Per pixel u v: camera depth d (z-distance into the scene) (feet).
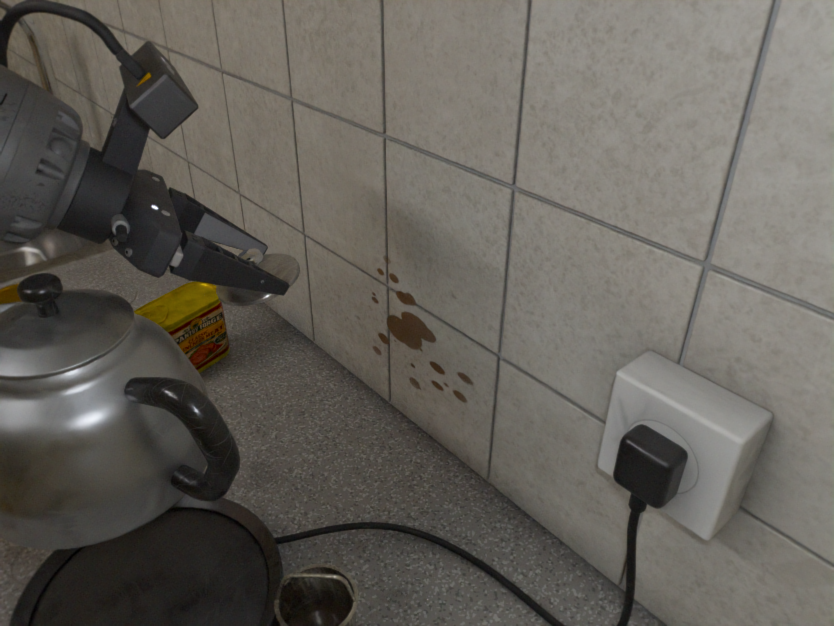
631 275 1.433
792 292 1.181
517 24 1.433
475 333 1.913
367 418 2.399
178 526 1.923
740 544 1.459
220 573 1.795
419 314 2.099
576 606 1.785
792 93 1.071
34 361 1.170
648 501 1.338
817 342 1.178
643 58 1.241
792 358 1.222
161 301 2.550
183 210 1.723
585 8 1.296
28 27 3.527
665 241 1.339
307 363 2.668
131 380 1.228
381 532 1.983
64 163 1.344
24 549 1.928
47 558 1.811
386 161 1.954
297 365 2.657
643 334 1.463
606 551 1.805
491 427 2.019
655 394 1.337
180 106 1.307
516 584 1.839
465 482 2.148
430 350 2.122
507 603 1.791
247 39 2.322
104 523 1.249
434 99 1.710
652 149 1.291
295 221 2.515
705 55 1.153
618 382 1.398
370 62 1.853
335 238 2.333
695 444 1.301
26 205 1.323
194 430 1.161
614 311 1.502
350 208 2.192
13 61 5.147
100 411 1.199
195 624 1.676
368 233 2.161
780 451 1.306
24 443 1.162
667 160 1.275
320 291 2.560
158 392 1.169
